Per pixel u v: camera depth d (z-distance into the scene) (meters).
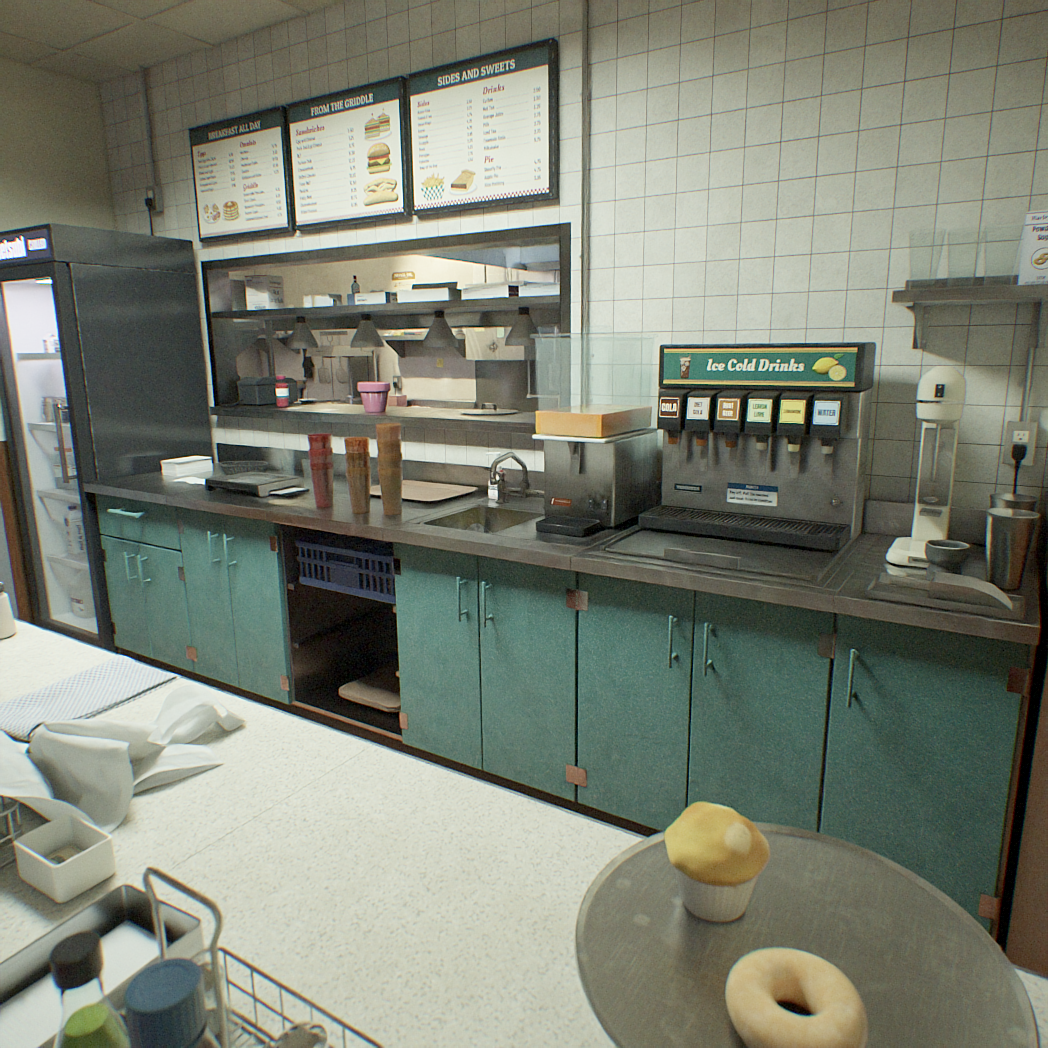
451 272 6.770
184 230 3.799
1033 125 1.975
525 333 3.033
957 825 1.736
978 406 2.153
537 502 2.838
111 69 3.746
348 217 3.184
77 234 3.254
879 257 2.215
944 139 2.081
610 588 2.101
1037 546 2.139
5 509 3.778
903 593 1.753
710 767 2.040
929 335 2.184
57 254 3.196
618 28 2.490
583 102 2.568
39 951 0.670
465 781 1.015
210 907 0.484
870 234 2.216
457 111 2.819
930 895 0.661
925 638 1.700
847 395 2.067
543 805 0.961
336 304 3.558
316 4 3.062
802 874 0.689
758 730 1.948
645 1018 0.543
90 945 0.503
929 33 2.055
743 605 1.909
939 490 2.033
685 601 1.989
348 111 3.083
